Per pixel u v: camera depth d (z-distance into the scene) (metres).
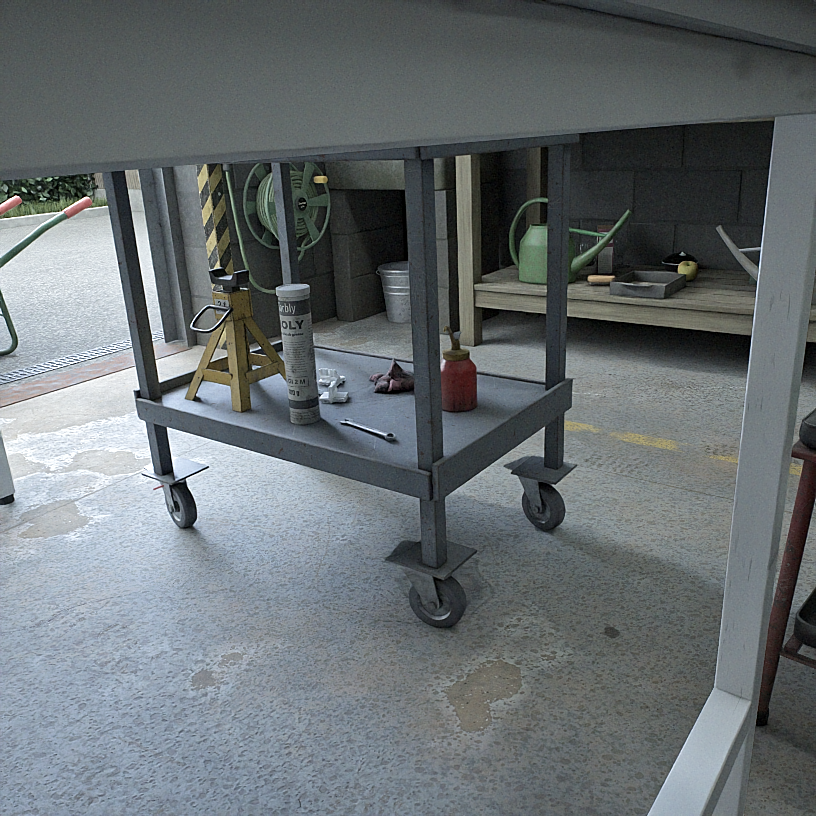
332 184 3.239
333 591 1.429
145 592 1.455
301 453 1.323
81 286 4.621
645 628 1.282
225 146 0.148
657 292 2.495
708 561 1.464
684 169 2.908
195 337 3.163
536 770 1.013
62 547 1.633
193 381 1.567
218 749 1.074
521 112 0.234
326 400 1.514
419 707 1.133
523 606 1.356
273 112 0.156
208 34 0.141
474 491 1.790
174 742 1.090
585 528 1.604
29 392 2.661
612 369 2.606
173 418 1.517
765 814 0.933
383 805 0.972
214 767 1.043
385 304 3.585
